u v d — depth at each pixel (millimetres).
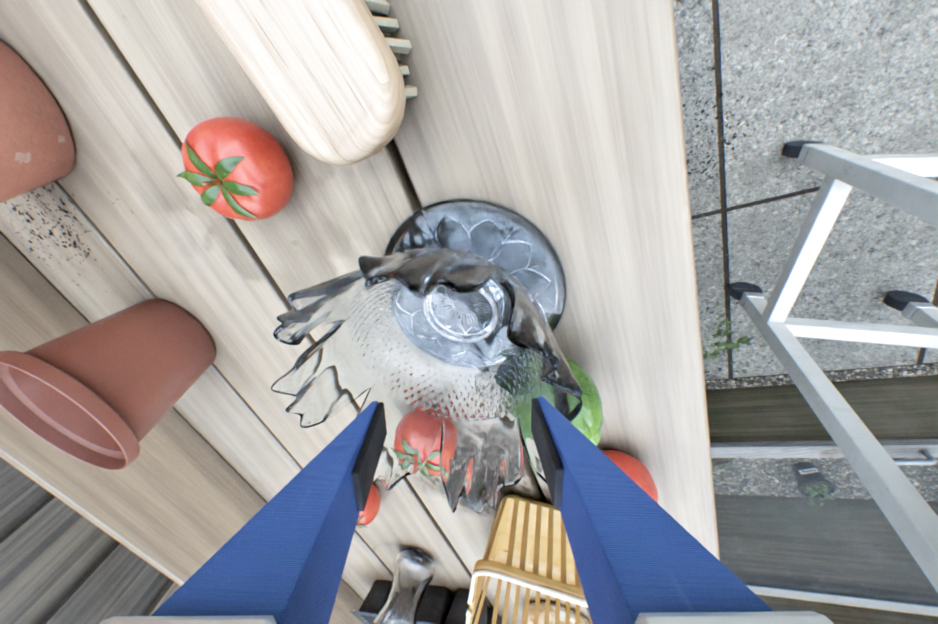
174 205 275
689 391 244
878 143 794
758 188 895
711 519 306
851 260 926
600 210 197
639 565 62
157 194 274
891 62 725
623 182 186
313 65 146
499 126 188
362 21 138
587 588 75
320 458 93
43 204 314
